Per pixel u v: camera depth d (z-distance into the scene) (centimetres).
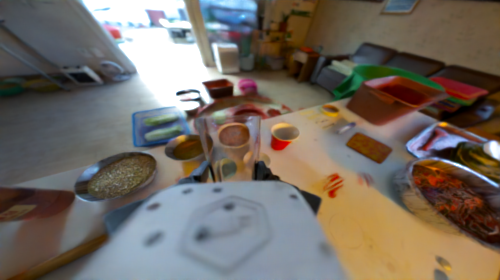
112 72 172.2
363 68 115.4
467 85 121.5
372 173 40.0
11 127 113.8
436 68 146.6
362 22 197.3
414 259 26.6
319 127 52.9
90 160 100.6
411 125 60.7
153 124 115.8
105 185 26.6
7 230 23.6
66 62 163.5
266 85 219.3
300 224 6.7
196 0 168.4
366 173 39.8
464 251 28.4
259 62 240.5
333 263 5.1
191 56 279.0
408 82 63.1
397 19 168.6
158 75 205.8
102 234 24.5
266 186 9.8
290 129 38.2
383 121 53.9
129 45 287.8
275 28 238.7
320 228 6.7
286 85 227.0
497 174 40.2
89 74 157.8
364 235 28.6
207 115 150.4
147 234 5.5
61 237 23.7
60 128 118.2
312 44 277.3
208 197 8.0
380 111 52.4
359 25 201.6
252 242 5.4
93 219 25.9
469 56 140.0
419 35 160.2
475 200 30.9
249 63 236.7
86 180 27.0
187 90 171.2
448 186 33.7
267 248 5.3
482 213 29.3
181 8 408.7
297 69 246.5
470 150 46.3
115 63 184.1
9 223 24.3
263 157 38.7
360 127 55.7
